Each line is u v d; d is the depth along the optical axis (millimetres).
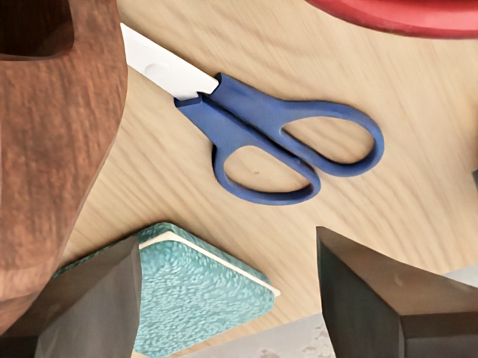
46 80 143
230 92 309
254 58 305
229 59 304
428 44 314
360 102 332
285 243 400
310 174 355
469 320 177
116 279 227
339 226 397
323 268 238
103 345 218
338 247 231
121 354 232
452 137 359
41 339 181
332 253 226
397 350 184
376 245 414
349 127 343
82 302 204
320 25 298
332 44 306
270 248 402
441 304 184
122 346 233
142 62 293
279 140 334
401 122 346
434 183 382
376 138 343
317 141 347
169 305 389
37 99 140
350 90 326
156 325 401
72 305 198
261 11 289
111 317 224
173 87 304
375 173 369
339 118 330
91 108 145
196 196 362
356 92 328
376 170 368
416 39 311
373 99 332
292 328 492
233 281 389
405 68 322
